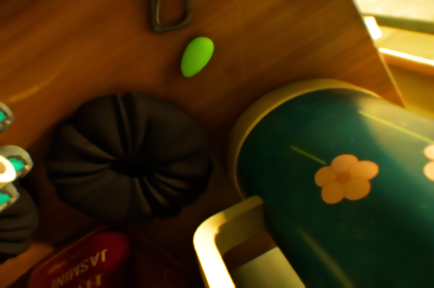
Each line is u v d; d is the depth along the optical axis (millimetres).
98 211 295
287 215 222
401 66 491
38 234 335
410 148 189
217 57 286
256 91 303
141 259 301
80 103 288
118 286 262
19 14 256
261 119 285
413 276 144
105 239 311
